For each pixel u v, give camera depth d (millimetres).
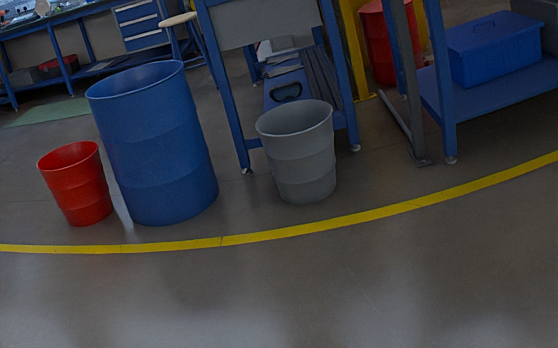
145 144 1413
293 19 1504
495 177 908
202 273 1107
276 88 1823
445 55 1058
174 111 1437
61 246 1487
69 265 1344
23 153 2779
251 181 1545
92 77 4738
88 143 1784
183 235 1341
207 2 1567
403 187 1106
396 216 997
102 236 1488
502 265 628
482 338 496
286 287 924
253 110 2265
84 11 3884
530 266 574
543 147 886
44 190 2073
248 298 936
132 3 3719
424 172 1121
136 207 1486
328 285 867
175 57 2925
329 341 693
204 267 1132
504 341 459
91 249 1415
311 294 862
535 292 509
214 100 2662
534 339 419
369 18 1890
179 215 1429
